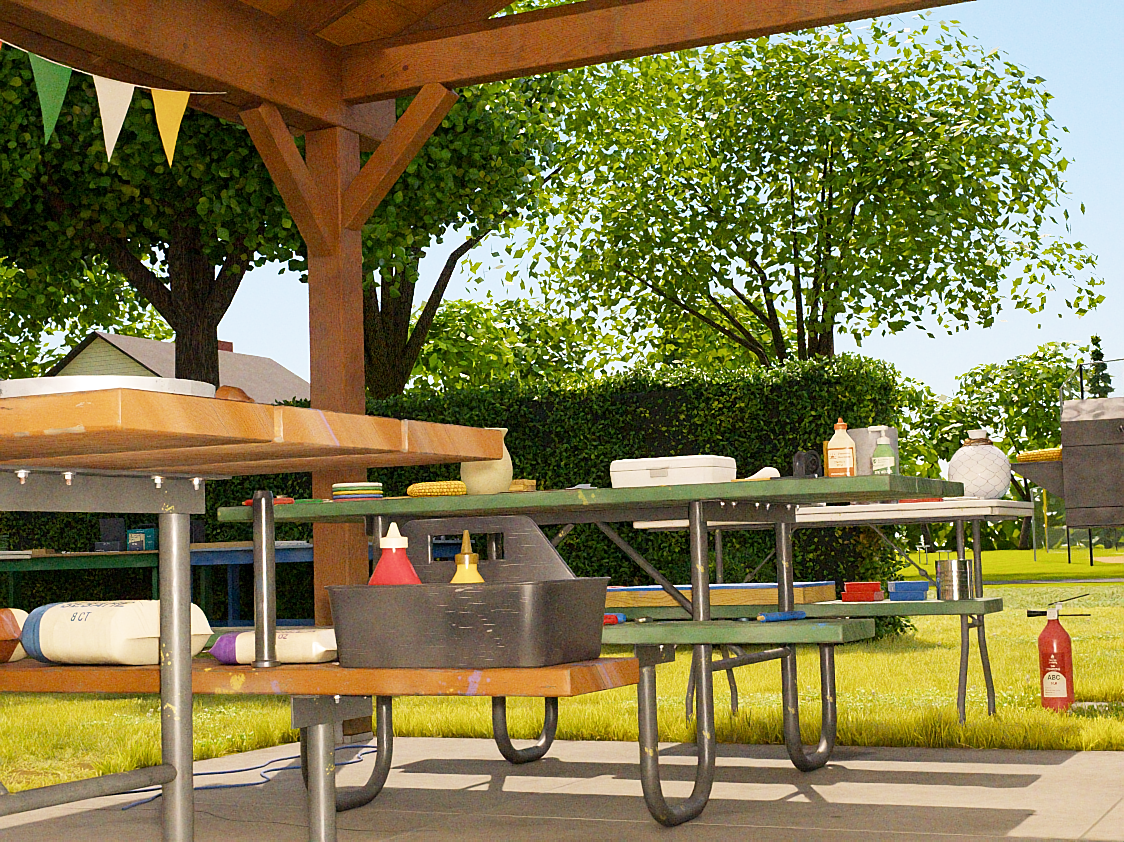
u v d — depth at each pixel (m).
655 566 10.808
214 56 5.329
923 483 4.075
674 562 10.733
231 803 4.392
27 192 12.967
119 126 5.020
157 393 1.567
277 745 5.859
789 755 4.582
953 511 5.270
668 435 10.821
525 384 11.738
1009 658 8.471
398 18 6.244
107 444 1.693
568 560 11.075
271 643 2.551
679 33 5.422
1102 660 7.960
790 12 5.264
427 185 12.425
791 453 10.460
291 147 5.721
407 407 11.674
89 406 1.534
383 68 5.901
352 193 5.928
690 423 10.761
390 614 2.420
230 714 6.785
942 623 12.337
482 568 2.491
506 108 12.980
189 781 2.286
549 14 5.630
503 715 4.934
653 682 3.707
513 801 4.269
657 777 3.693
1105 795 4.061
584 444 11.053
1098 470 5.988
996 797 4.083
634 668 2.491
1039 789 4.194
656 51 5.515
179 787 2.276
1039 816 3.780
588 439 11.063
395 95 5.938
